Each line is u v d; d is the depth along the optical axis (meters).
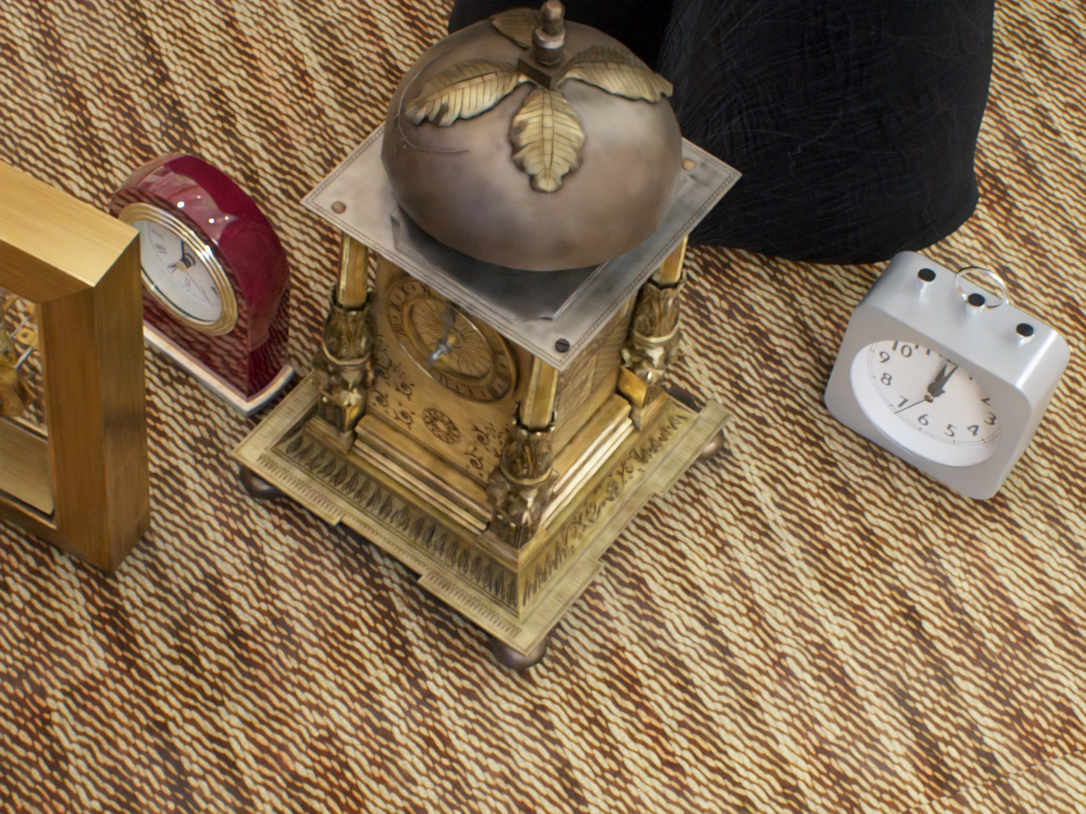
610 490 1.145
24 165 1.245
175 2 1.312
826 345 1.236
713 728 1.117
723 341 1.231
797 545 1.173
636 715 1.117
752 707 1.125
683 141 1.042
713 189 1.030
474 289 0.988
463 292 0.989
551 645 1.131
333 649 1.119
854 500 1.189
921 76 1.118
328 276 1.228
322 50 1.305
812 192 1.181
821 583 1.163
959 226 1.229
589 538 1.137
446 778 1.091
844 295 1.254
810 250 1.215
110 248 0.965
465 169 0.958
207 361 1.176
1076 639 1.161
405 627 1.128
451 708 1.109
